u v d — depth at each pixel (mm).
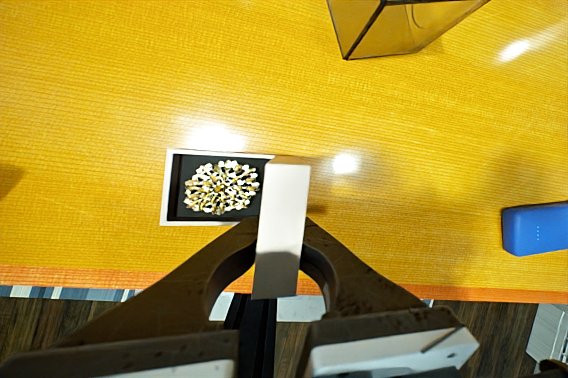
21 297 751
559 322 1086
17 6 143
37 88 147
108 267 160
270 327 228
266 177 82
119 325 51
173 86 162
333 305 62
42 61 147
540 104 226
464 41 206
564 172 236
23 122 147
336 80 185
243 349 199
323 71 183
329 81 184
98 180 157
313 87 182
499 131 218
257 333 218
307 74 180
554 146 232
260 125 175
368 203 196
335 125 187
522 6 216
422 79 200
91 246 158
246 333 216
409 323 52
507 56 215
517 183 225
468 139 212
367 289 70
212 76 167
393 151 198
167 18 159
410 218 204
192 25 163
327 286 81
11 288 741
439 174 208
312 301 447
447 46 203
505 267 228
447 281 215
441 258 213
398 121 197
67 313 778
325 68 183
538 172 230
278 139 178
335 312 55
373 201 197
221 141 170
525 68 220
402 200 202
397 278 205
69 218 154
